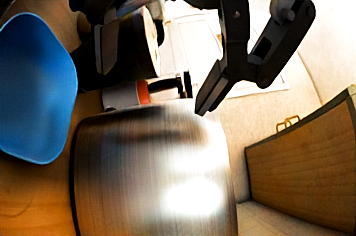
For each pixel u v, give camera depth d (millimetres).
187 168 99
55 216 69
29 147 57
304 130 237
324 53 515
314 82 750
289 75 831
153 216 88
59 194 86
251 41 1007
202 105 88
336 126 118
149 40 118
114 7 60
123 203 93
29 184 51
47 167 80
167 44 1087
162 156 104
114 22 67
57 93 97
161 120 118
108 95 205
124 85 204
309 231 130
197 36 1081
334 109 122
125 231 84
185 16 1195
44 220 54
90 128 126
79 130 128
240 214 462
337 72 408
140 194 95
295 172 272
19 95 50
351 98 67
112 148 111
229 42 52
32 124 66
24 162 52
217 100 87
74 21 126
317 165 178
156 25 178
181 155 103
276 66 52
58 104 96
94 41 68
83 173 105
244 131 756
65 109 94
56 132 85
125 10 138
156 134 112
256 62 62
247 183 655
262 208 437
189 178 96
